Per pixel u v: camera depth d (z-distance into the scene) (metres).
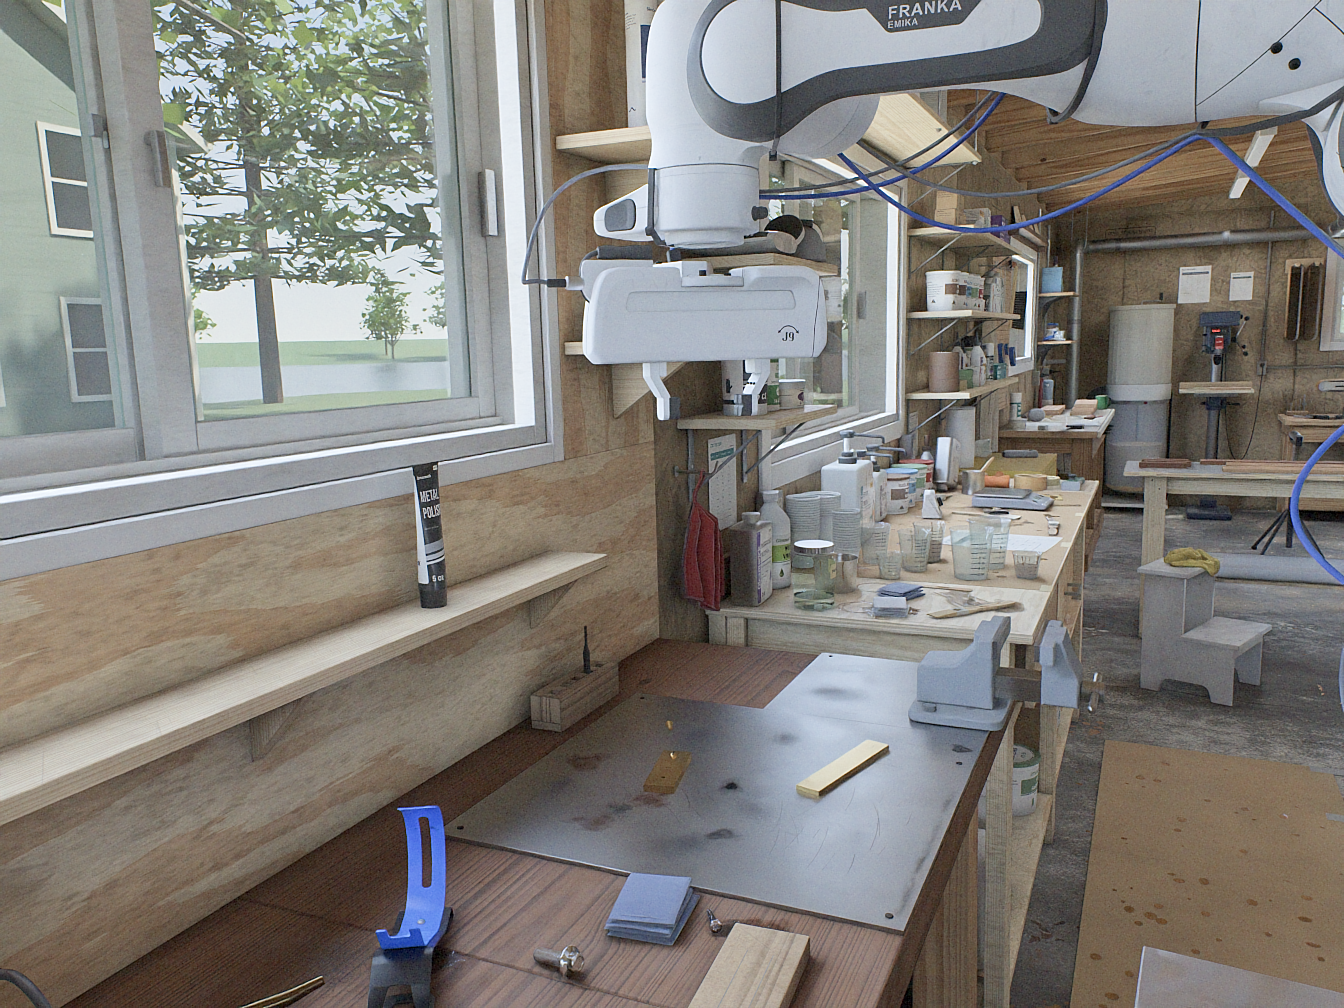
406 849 1.170
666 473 2.007
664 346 0.833
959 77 0.652
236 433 1.153
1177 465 4.959
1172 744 3.748
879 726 1.485
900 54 0.657
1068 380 8.380
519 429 1.538
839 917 1.002
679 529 2.074
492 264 1.564
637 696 1.635
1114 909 2.688
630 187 1.696
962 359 4.474
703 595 2.022
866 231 3.697
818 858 1.113
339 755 1.203
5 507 0.862
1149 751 3.679
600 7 1.677
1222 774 3.482
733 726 1.497
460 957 0.961
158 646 0.980
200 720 0.902
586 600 1.713
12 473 0.974
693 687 1.686
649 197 0.820
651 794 1.279
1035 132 5.276
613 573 1.796
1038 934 2.588
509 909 1.039
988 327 5.188
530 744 1.464
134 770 0.963
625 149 1.581
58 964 0.908
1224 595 5.809
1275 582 4.815
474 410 1.549
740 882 1.068
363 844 1.185
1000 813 2.015
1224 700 4.127
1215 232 8.240
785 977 0.886
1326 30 0.608
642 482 1.883
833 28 0.666
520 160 1.519
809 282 0.855
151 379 1.063
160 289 1.061
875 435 2.777
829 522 2.608
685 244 0.842
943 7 0.646
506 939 0.988
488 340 1.574
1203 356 8.496
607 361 0.823
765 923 1.002
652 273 0.823
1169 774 3.488
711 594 2.020
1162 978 0.914
